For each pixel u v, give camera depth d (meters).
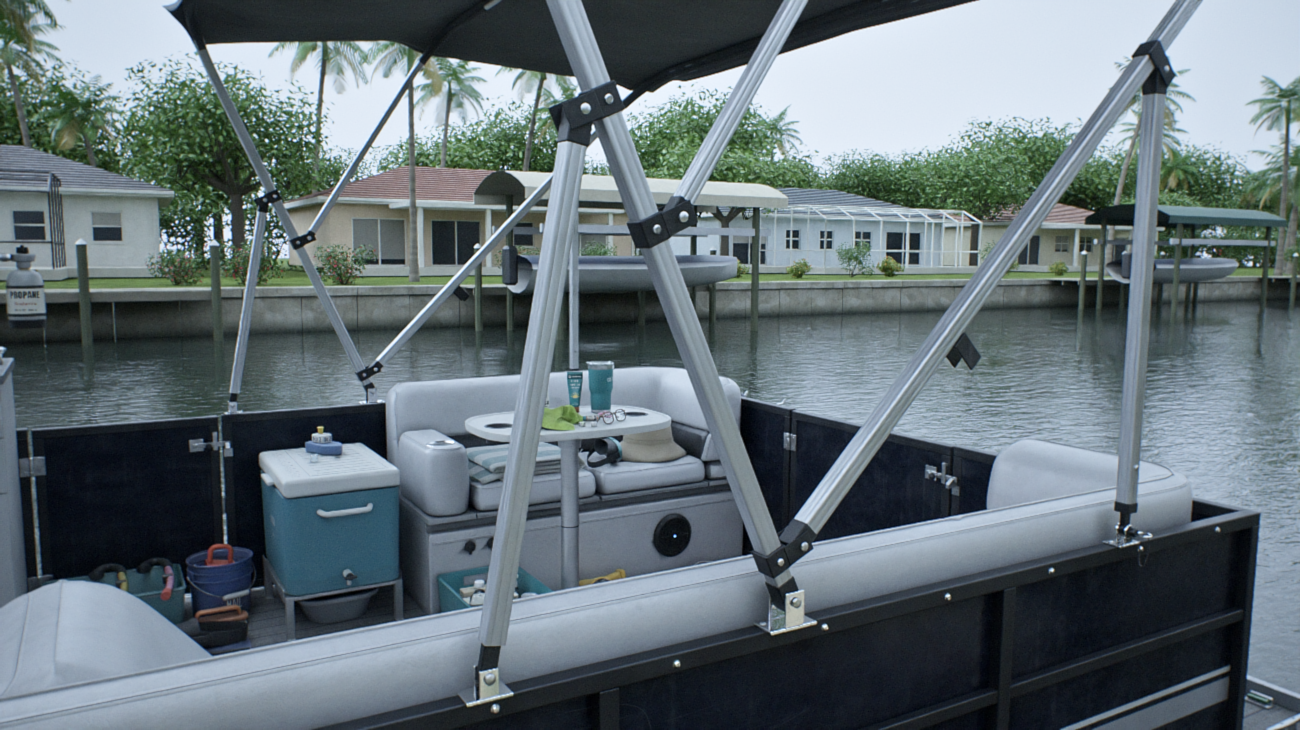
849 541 1.662
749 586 1.515
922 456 3.047
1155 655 2.078
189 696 1.112
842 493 1.511
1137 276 1.864
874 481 3.243
